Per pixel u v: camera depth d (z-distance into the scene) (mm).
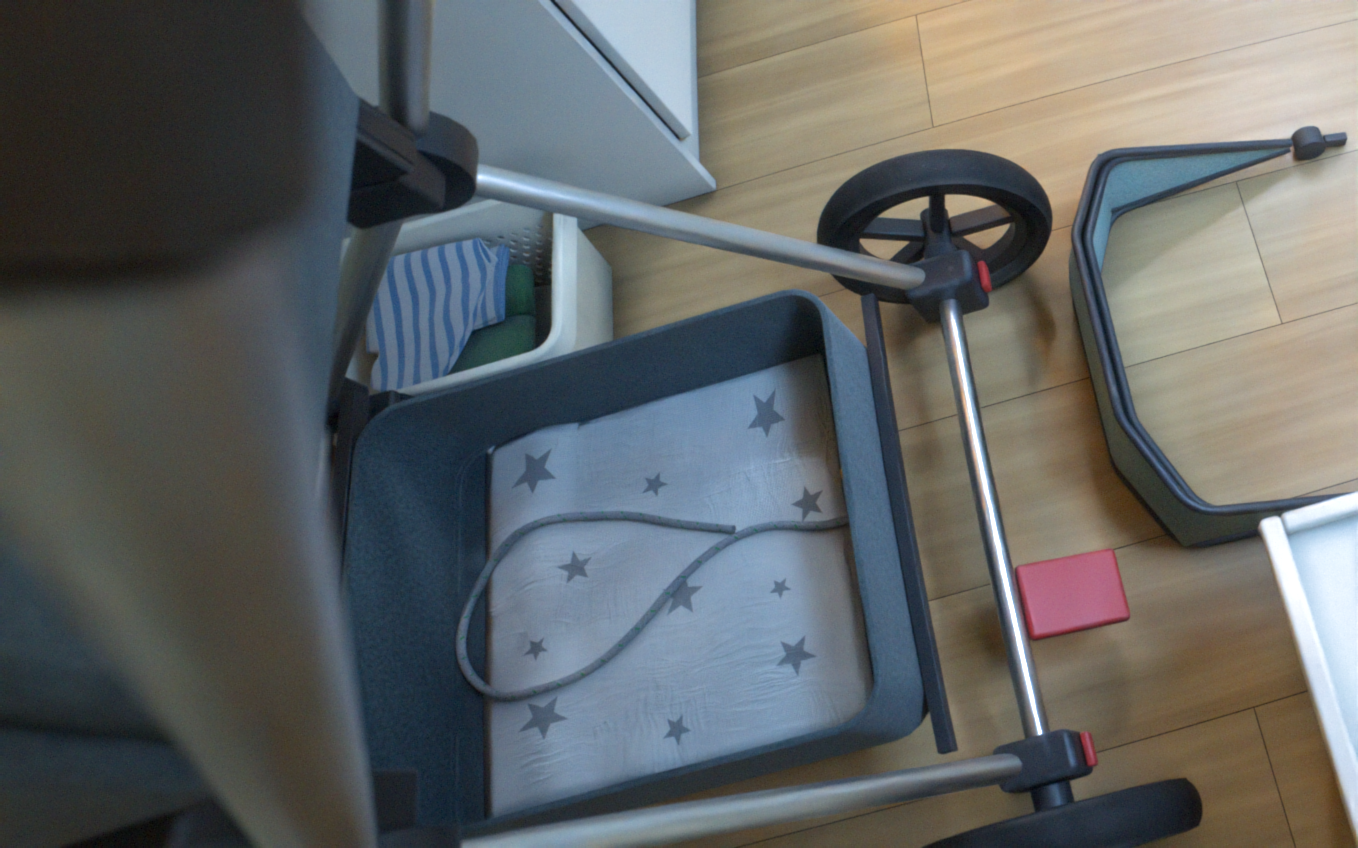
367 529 795
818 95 1278
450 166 654
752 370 960
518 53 943
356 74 903
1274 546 738
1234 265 1184
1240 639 1023
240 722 188
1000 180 997
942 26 1320
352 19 854
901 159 960
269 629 157
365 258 710
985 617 1028
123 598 134
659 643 856
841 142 1249
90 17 74
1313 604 765
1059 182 1226
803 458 926
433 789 786
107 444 102
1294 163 1237
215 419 107
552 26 930
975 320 1156
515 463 911
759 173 1232
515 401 875
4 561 291
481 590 871
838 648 859
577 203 742
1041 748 836
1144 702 998
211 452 111
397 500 834
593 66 990
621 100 1043
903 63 1296
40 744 316
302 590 156
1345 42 1308
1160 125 1257
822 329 936
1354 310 1163
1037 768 829
